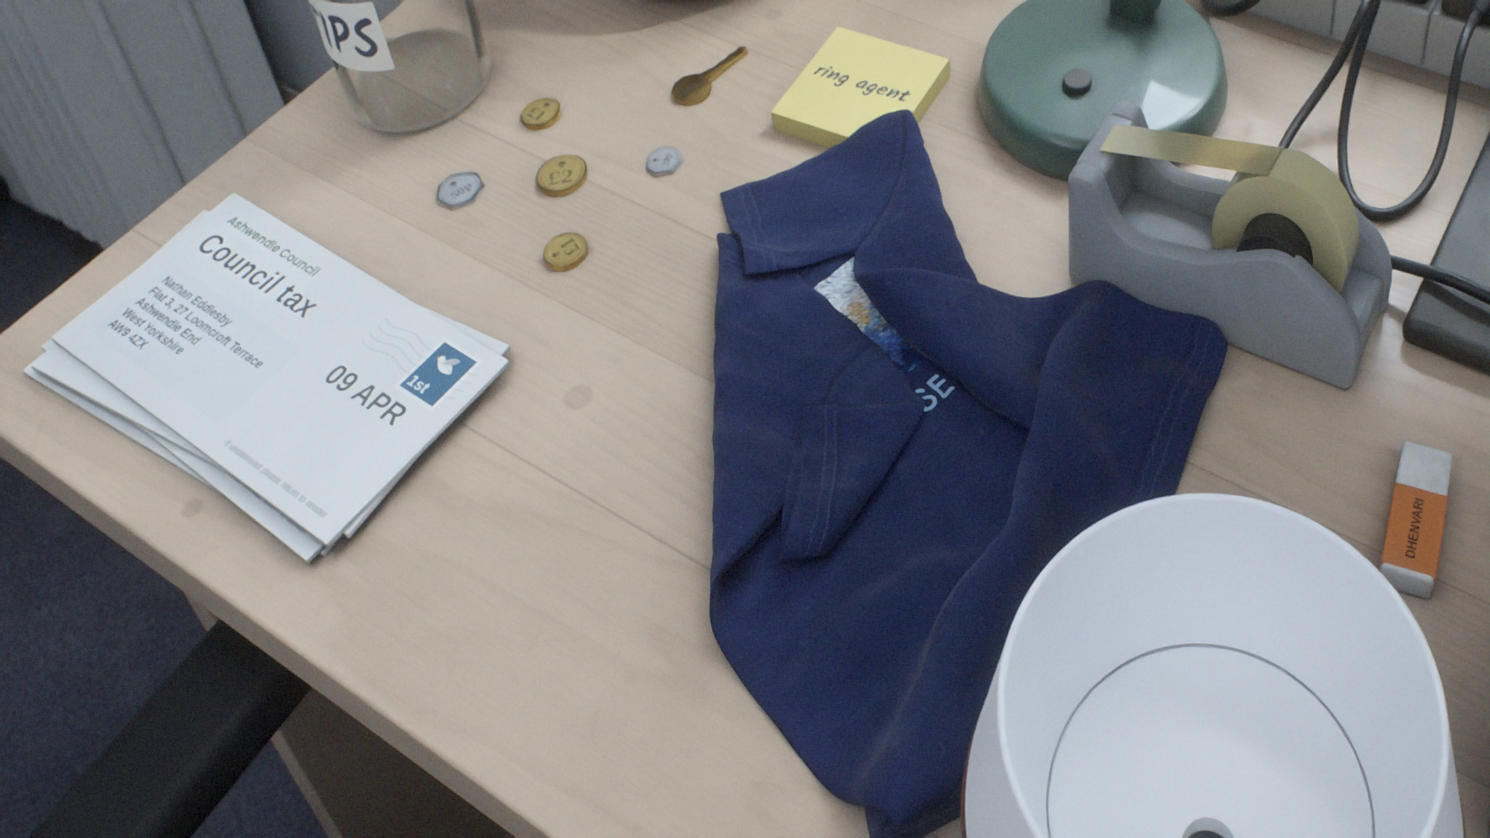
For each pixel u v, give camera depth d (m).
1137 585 0.480
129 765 0.645
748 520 0.599
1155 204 0.694
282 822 1.418
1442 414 0.632
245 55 1.791
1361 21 0.740
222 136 1.794
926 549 0.598
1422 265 0.664
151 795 0.635
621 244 0.733
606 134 0.791
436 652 0.584
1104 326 0.660
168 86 1.713
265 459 0.641
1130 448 0.621
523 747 0.554
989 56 0.780
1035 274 0.702
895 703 0.546
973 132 0.773
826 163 0.754
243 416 0.659
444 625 0.592
